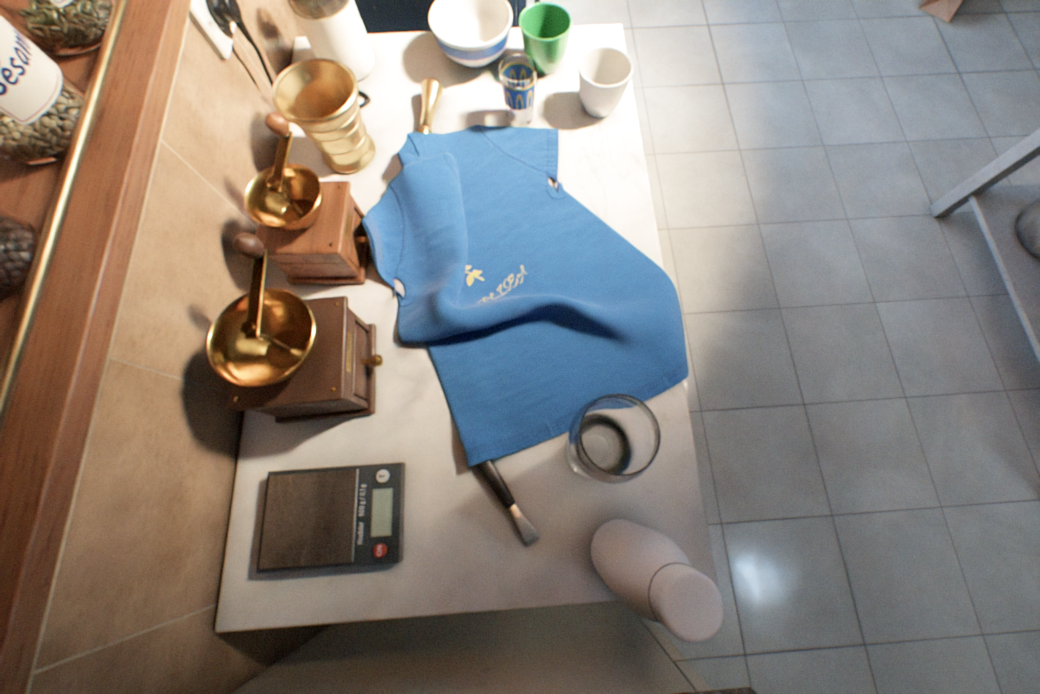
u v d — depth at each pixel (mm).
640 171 688
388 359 591
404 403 573
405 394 577
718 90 1725
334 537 502
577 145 702
